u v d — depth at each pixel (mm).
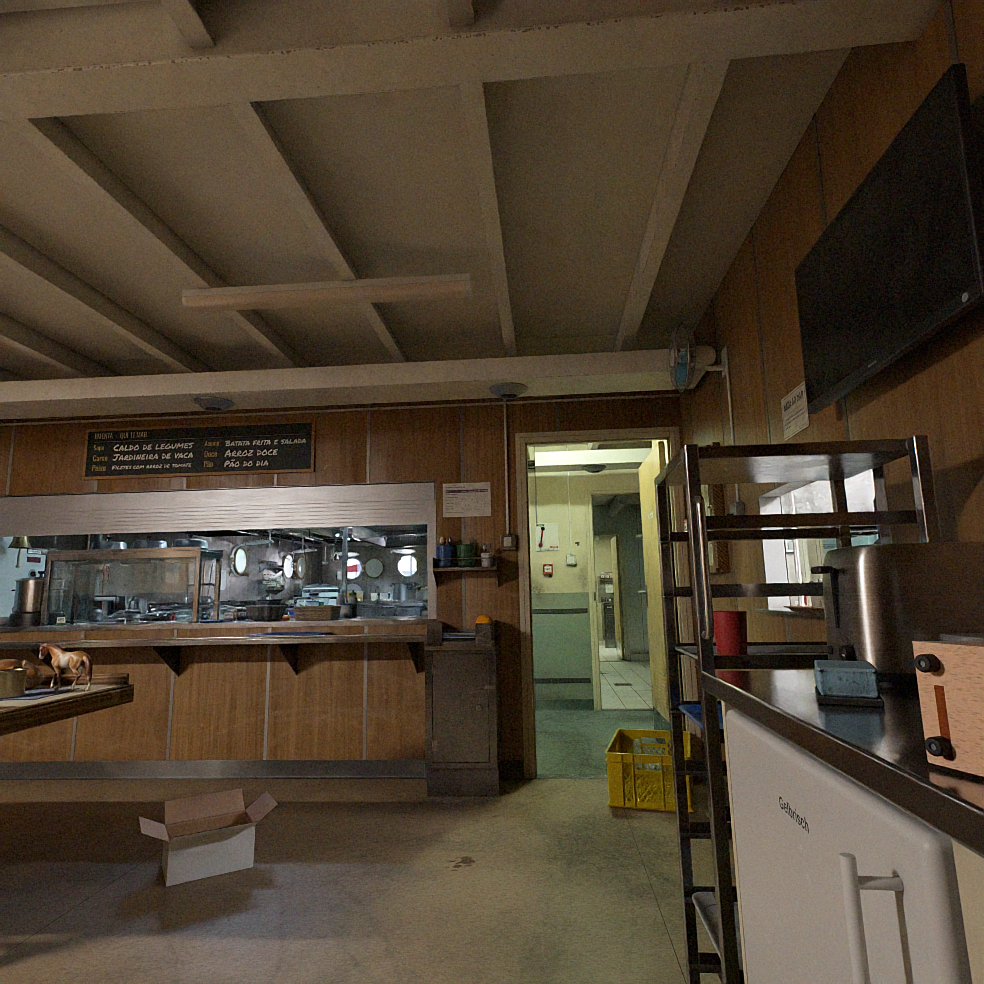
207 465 4127
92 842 2855
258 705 3872
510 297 3094
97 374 3824
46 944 2015
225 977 1808
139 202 2289
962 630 858
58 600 4452
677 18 1362
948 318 1199
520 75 1498
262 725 3851
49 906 2265
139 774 3869
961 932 470
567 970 1802
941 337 1373
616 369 3167
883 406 1608
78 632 4045
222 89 1525
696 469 1227
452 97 1858
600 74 1788
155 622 4317
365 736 3785
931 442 1418
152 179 2195
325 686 3855
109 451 4202
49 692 2104
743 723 925
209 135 1993
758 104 1912
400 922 2082
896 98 1519
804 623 2146
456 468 3997
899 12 1365
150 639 3672
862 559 904
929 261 1245
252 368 3973
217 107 1882
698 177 2235
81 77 1488
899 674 860
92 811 3280
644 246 2552
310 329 3417
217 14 1530
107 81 1500
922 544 888
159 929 2082
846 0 1334
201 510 4128
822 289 1708
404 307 3178
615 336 3587
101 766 3897
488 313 3263
